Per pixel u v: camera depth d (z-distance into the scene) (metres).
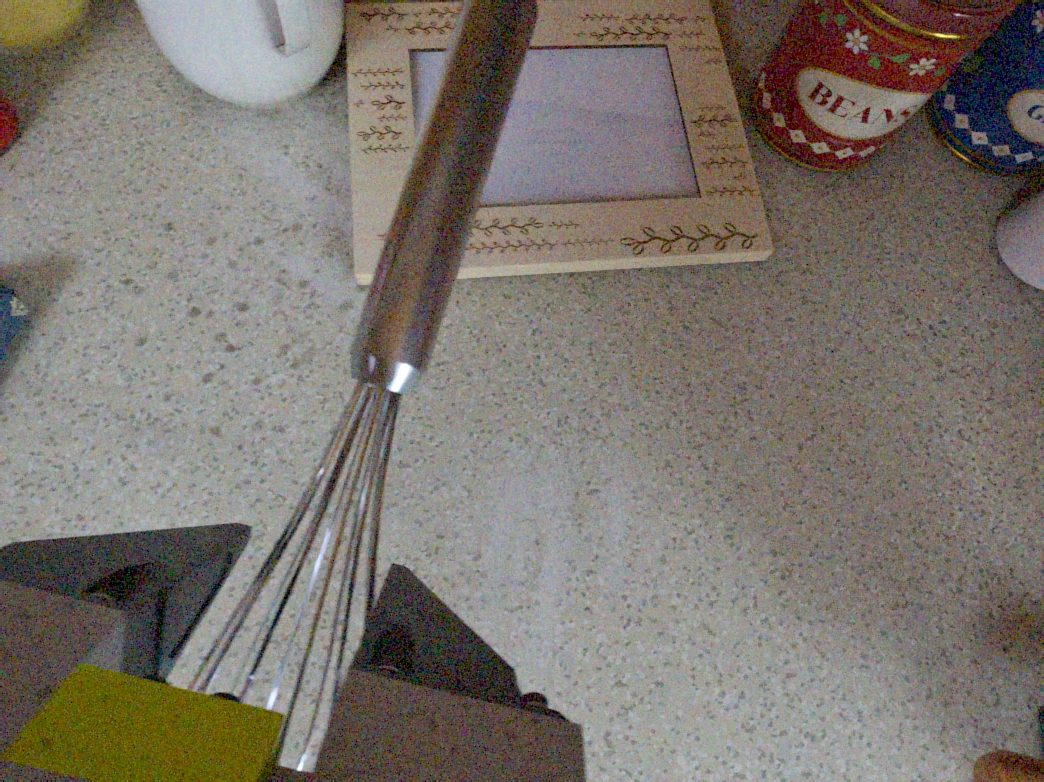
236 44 0.333
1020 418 0.377
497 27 0.169
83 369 0.342
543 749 0.107
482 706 0.112
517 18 0.172
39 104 0.388
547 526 0.336
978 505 0.358
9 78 0.392
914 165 0.427
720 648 0.325
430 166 0.166
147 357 0.346
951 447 0.368
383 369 0.163
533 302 0.374
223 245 0.370
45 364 0.341
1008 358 0.388
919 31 0.312
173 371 0.345
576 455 0.349
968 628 0.337
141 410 0.337
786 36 0.380
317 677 0.306
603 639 0.322
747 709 0.317
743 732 0.314
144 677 0.089
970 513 0.357
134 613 0.112
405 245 0.165
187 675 0.302
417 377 0.169
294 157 0.391
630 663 0.319
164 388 0.342
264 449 0.337
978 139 0.413
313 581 0.183
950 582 0.344
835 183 0.417
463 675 0.123
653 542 0.338
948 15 0.302
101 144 0.383
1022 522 0.357
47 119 0.385
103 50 0.404
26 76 0.394
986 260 0.409
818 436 0.363
